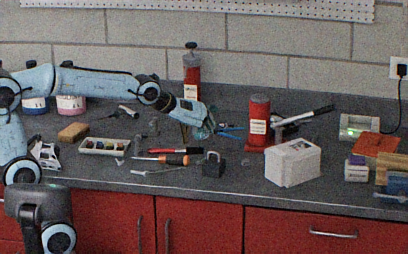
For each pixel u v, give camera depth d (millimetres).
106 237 2714
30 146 2841
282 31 2751
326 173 2512
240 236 2541
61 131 2854
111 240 2714
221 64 2900
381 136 2570
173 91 3001
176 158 2612
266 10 2705
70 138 2818
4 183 2272
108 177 2600
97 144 2762
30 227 1744
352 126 2719
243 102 2930
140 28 2926
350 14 2606
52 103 3150
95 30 2990
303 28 2718
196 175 2564
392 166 2289
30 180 2279
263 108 2586
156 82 2295
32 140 2864
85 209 2681
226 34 2831
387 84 2719
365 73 2727
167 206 2571
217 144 2737
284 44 2775
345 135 2673
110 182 2575
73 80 2205
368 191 2399
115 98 2284
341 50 2713
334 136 2729
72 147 2805
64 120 3003
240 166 2592
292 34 2744
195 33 2867
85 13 2965
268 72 2855
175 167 2620
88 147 2770
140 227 2607
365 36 2653
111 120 2968
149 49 2963
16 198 1752
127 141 2768
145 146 2765
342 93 2793
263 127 2618
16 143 2235
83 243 2759
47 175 2647
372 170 2506
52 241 2398
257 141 2653
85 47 3043
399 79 2692
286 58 2802
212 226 2556
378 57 2677
